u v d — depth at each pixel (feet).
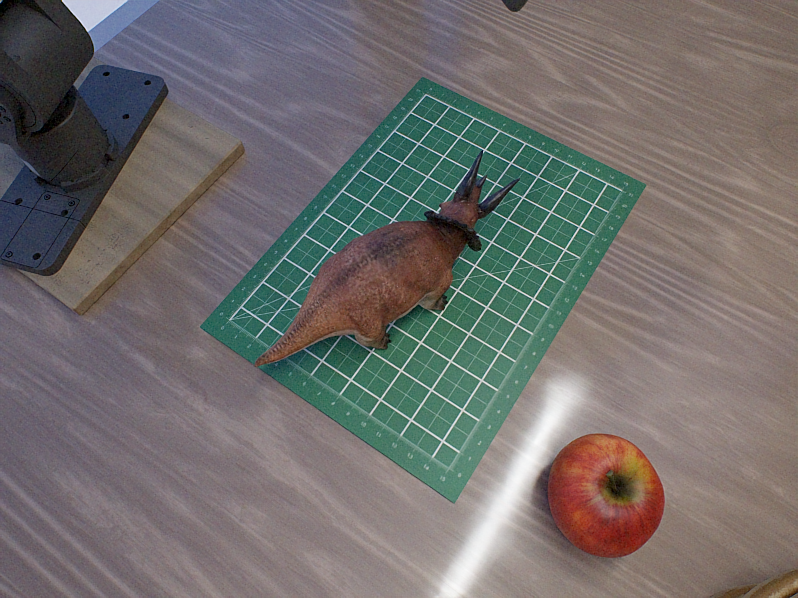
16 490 1.264
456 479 1.255
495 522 1.223
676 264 1.485
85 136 1.436
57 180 1.483
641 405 1.327
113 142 1.543
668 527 1.214
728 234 1.522
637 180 1.592
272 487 1.259
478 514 1.230
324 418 1.324
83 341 1.414
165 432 1.315
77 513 1.241
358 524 1.225
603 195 1.572
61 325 1.433
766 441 1.288
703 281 1.463
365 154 1.643
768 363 1.367
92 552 1.208
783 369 1.360
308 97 1.749
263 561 1.196
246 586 1.176
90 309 1.451
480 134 1.669
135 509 1.243
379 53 1.826
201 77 1.791
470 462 1.270
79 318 1.441
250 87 1.770
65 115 1.373
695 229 1.529
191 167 1.581
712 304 1.435
